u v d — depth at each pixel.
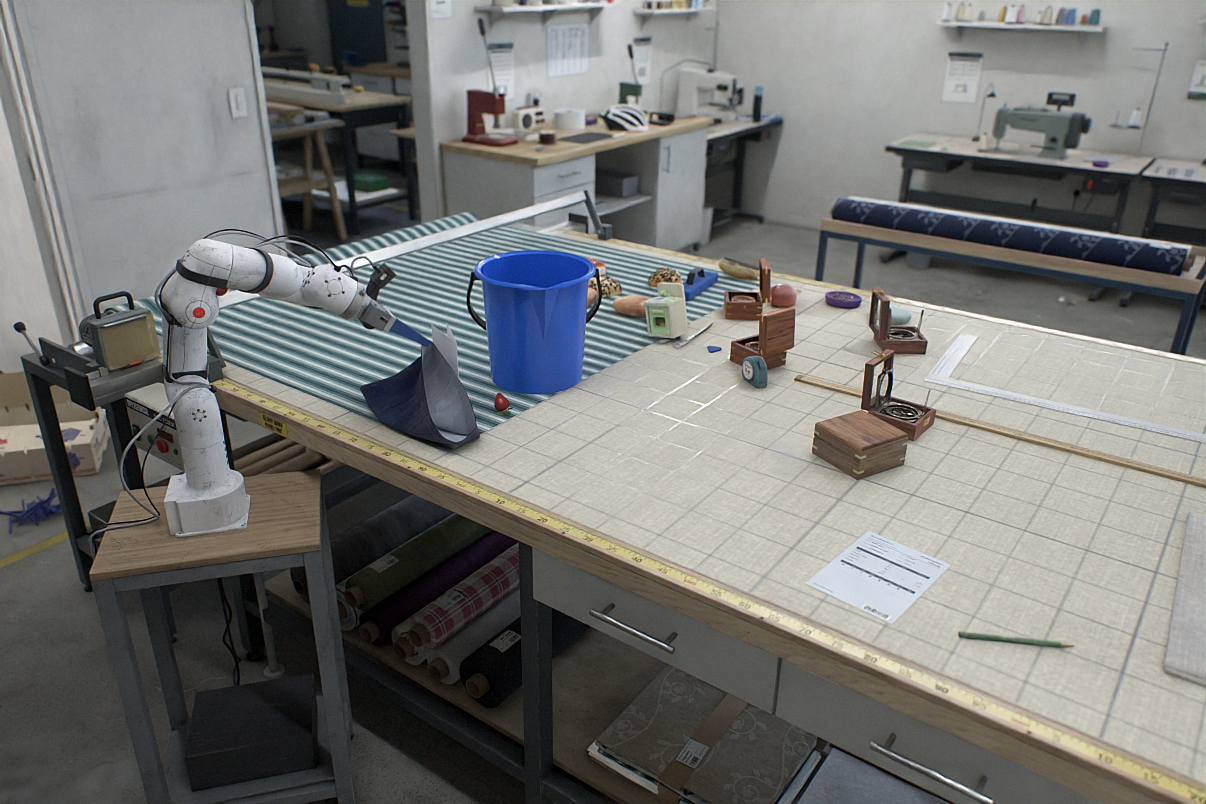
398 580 2.349
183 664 2.625
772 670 1.472
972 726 1.254
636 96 5.974
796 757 1.945
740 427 1.991
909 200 6.232
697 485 1.769
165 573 1.758
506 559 2.389
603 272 2.931
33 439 3.534
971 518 1.676
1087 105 5.698
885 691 1.319
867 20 6.284
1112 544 1.607
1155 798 1.137
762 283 2.545
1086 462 1.870
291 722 2.091
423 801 2.209
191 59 3.804
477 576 2.322
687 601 1.488
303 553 1.813
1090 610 1.442
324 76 6.544
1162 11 5.332
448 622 2.199
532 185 4.735
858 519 1.668
